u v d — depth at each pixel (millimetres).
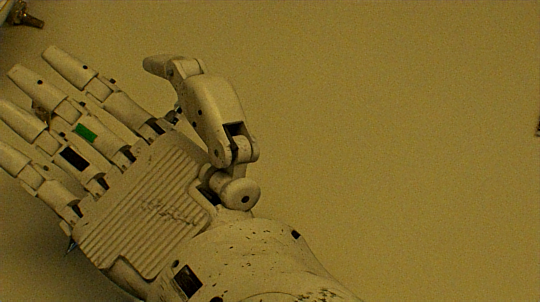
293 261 404
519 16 726
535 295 611
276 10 728
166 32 717
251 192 461
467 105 685
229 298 384
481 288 614
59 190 529
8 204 644
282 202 645
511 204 645
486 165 660
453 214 641
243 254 405
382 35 716
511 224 637
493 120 678
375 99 687
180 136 506
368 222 638
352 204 645
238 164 460
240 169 463
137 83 694
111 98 532
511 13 727
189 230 457
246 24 721
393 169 658
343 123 677
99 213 501
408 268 621
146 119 523
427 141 669
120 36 715
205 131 460
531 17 726
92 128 531
